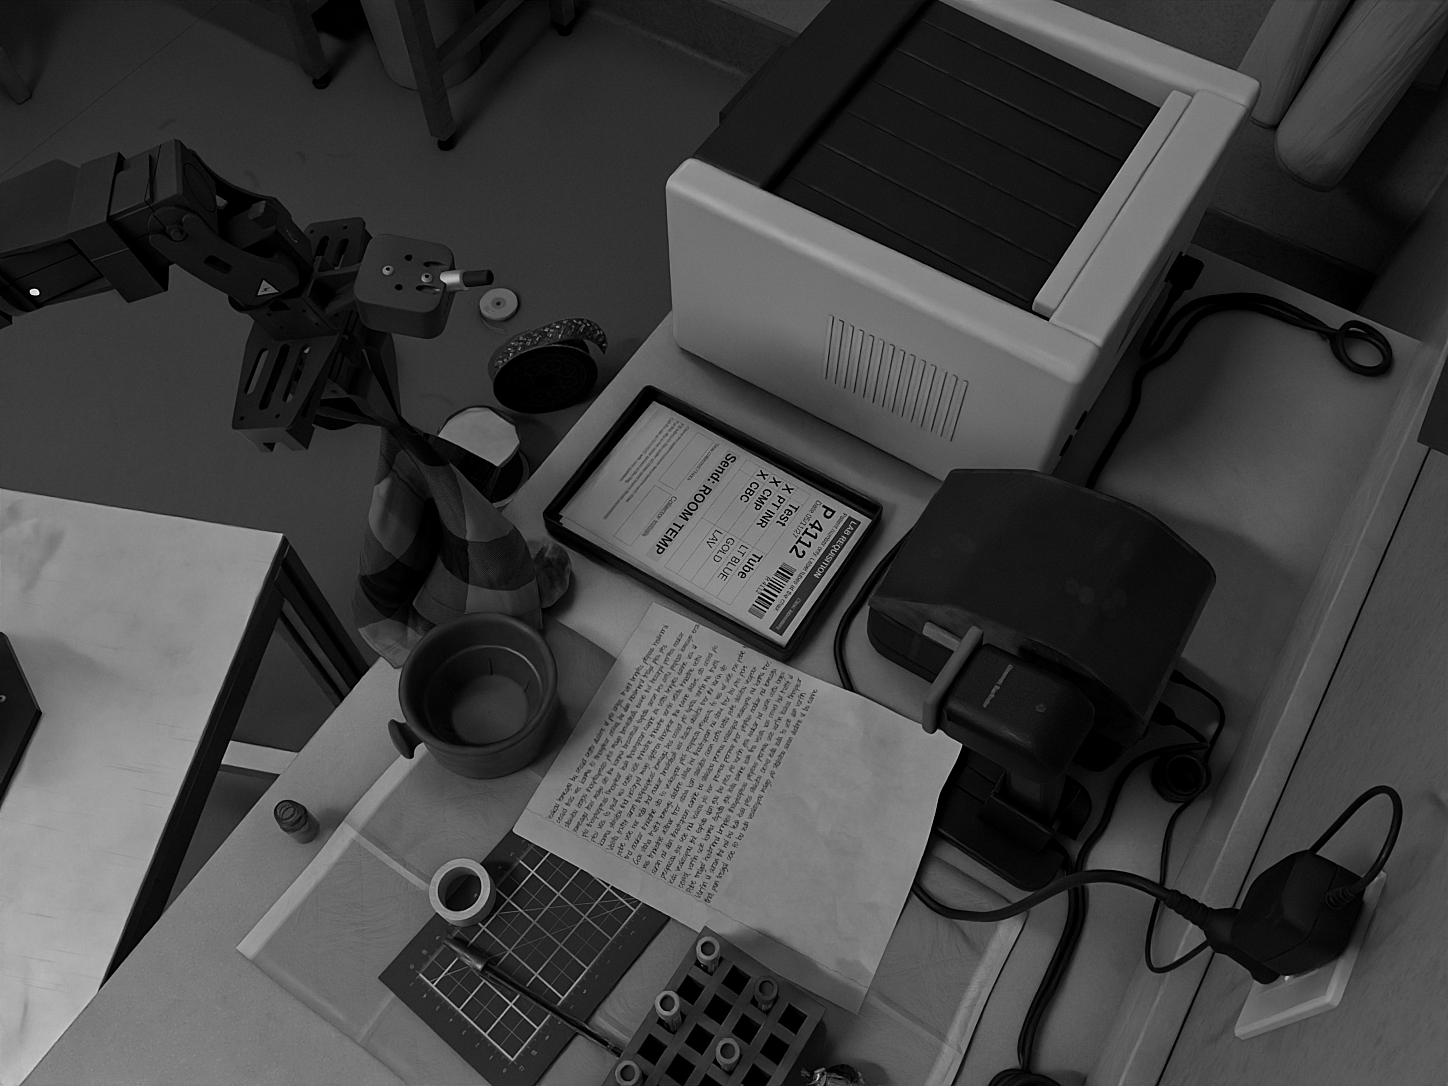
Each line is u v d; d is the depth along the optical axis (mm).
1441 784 554
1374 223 2018
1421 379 1019
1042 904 880
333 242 734
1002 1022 842
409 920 873
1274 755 830
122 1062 830
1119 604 831
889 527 1032
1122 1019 813
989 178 977
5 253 611
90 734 997
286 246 652
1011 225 956
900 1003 845
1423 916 496
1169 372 1110
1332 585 915
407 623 978
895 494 1048
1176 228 925
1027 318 876
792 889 883
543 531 1031
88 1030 840
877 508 1025
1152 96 1022
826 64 1007
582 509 1034
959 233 949
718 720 946
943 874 889
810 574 1004
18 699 1002
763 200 931
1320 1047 526
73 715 1005
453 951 851
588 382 2097
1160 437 1076
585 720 946
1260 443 1072
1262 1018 599
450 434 1995
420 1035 836
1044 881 874
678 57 2582
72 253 621
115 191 610
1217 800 898
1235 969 708
